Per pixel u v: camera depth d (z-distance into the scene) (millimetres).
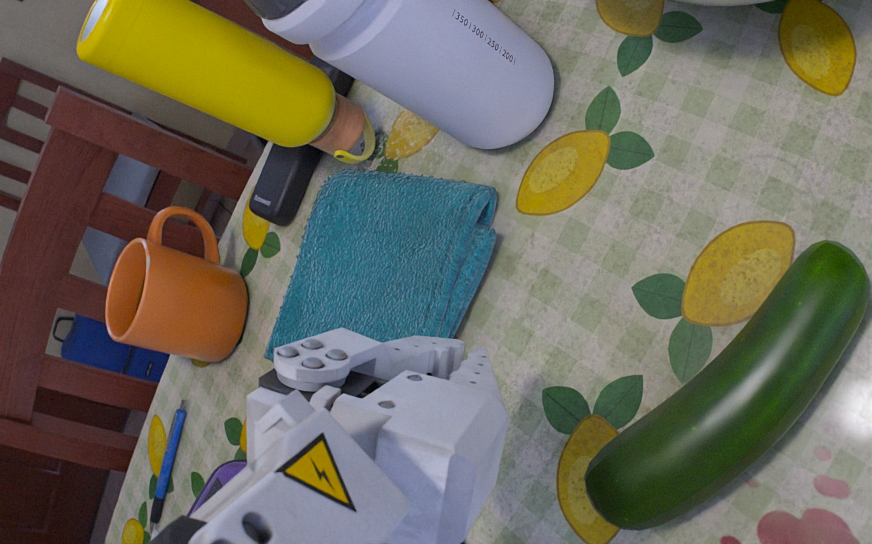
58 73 1635
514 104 339
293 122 387
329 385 183
